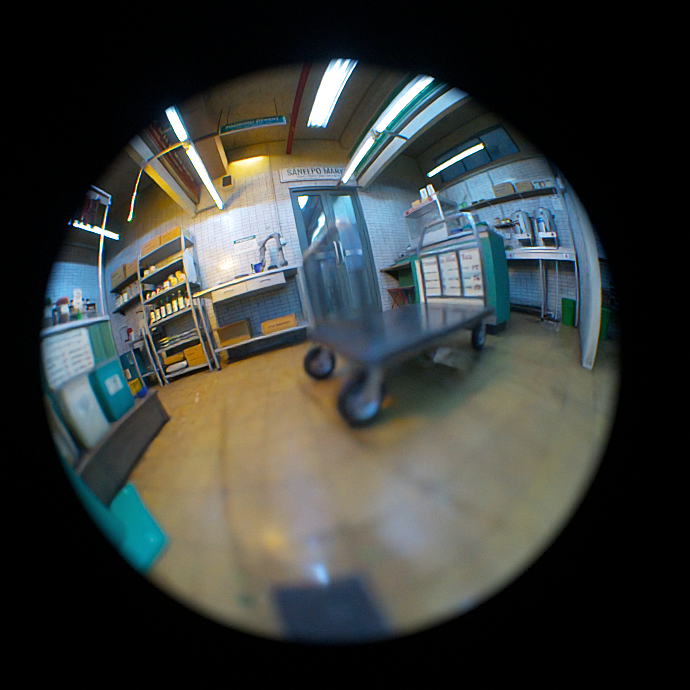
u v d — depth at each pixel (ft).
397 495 1.045
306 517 0.994
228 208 5.192
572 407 0.660
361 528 0.846
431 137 3.747
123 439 1.216
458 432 1.427
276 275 5.274
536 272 3.592
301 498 1.178
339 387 1.821
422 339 1.686
